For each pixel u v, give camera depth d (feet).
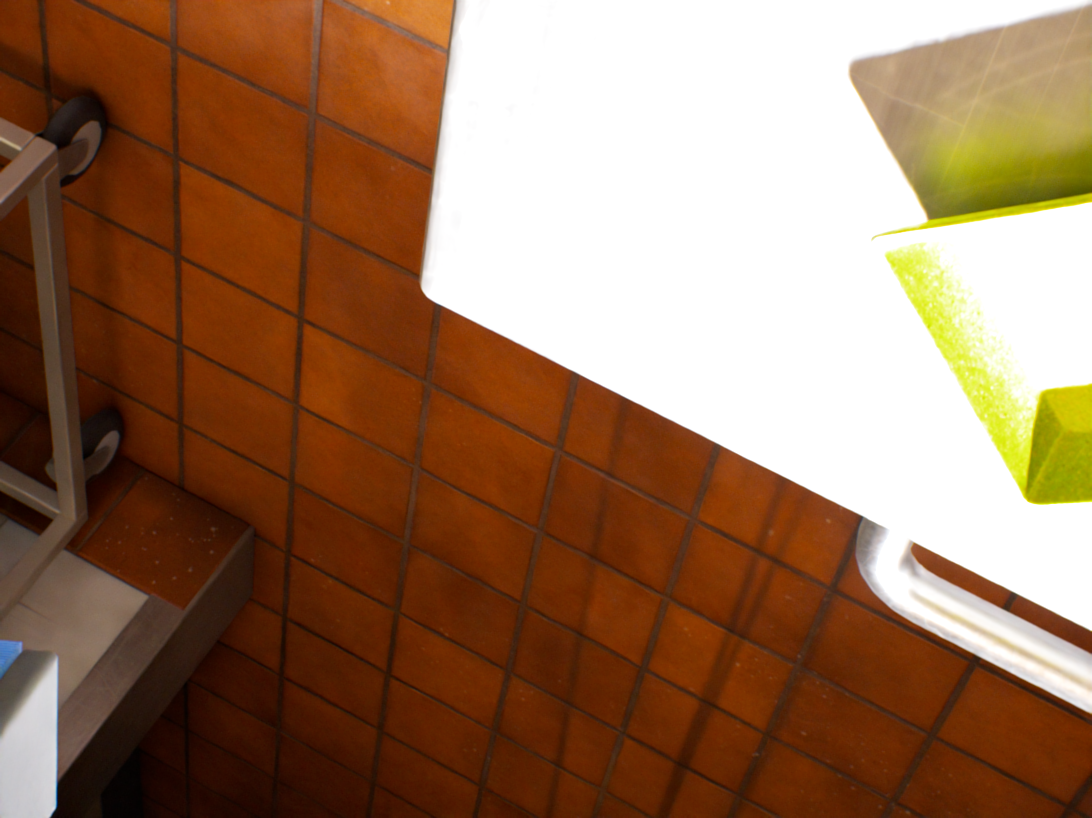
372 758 9.735
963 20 1.461
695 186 1.705
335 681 9.377
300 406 7.941
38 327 8.492
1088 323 1.574
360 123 6.622
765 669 7.636
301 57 6.541
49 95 7.340
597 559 7.675
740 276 1.752
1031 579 1.839
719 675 7.813
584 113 1.709
